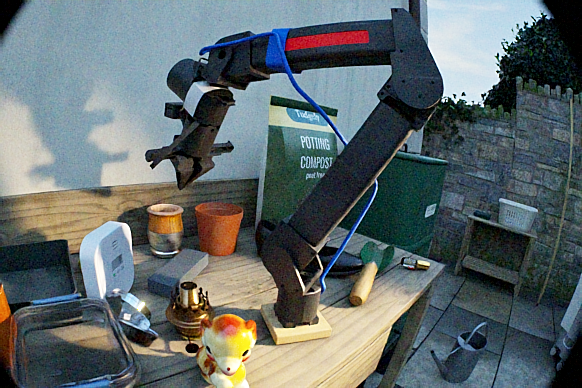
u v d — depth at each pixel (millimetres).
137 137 594
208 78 376
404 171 893
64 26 390
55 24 373
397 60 269
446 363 1249
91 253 334
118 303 323
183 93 408
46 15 347
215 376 247
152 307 415
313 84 937
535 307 1819
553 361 1073
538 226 2167
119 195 572
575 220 1800
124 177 594
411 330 717
